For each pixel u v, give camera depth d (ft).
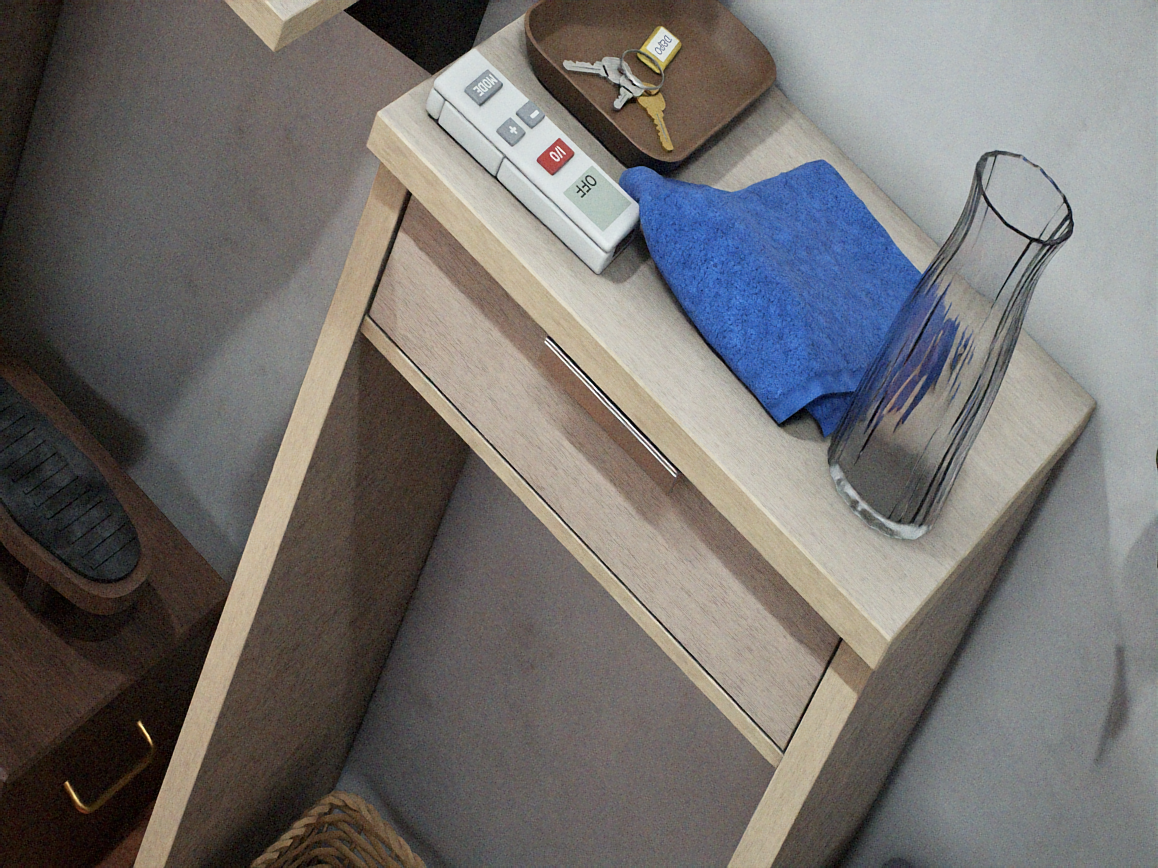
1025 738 7.225
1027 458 6.586
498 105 6.427
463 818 8.399
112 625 7.797
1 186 8.584
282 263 8.140
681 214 6.332
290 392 8.273
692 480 6.200
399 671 8.365
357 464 7.213
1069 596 7.030
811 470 6.255
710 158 6.772
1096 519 6.923
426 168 6.350
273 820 8.271
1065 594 7.034
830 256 6.610
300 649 7.629
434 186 6.352
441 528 8.107
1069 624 7.053
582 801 8.120
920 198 6.927
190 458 8.581
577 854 8.191
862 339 6.473
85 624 7.761
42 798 7.685
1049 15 6.595
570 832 8.181
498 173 6.388
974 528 6.362
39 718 7.515
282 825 8.376
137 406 8.640
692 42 6.995
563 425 6.457
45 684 7.588
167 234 8.357
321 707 8.072
